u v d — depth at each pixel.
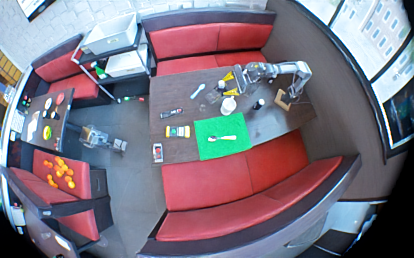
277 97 0.884
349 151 0.353
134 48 0.979
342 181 0.214
